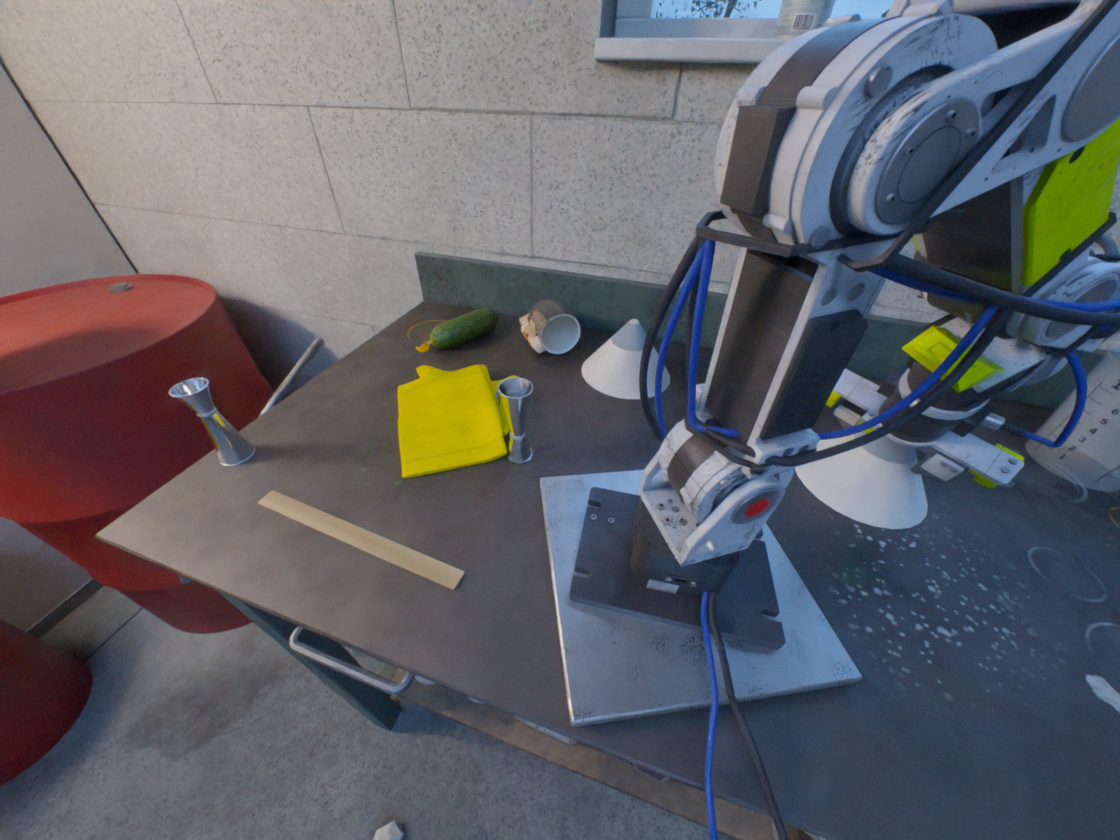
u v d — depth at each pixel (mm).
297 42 650
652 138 584
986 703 302
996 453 332
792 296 183
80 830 830
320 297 998
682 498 285
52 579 1124
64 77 827
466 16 562
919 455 519
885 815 253
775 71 145
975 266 220
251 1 632
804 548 407
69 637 1126
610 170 627
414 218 785
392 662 317
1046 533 427
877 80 117
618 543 376
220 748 948
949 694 307
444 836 846
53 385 639
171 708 1006
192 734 967
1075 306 167
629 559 363
